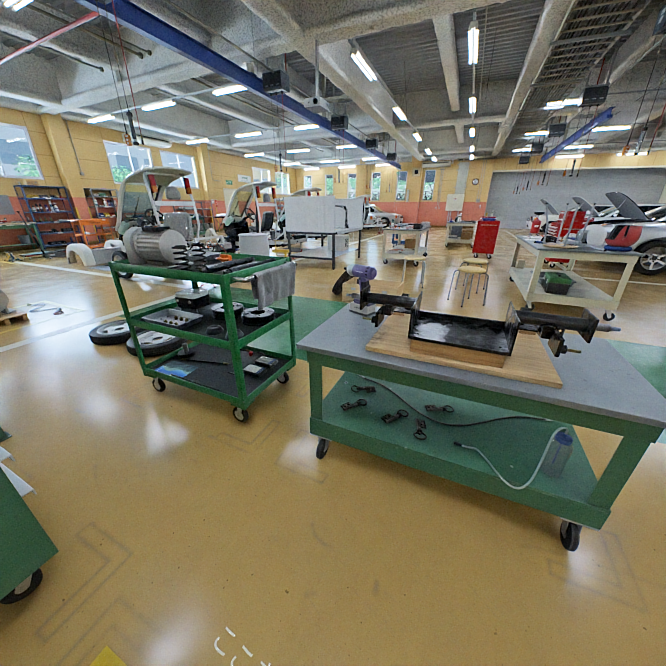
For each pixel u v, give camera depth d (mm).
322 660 746
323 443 1330
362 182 18780
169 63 5968
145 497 1176
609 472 842
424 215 18256
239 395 1448
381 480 1256
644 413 733
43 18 5230
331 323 1315
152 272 1372
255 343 2526
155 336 2501
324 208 5136
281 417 1636
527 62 5425
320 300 3699
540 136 11979
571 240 3645
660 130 11122
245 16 5034
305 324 2938
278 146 16280
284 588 893
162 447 1426
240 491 1205
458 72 8030
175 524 1075
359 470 1304
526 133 9984
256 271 1376
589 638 777
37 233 8249
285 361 1887
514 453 1096
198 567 945
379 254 7376
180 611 838
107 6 3369
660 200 14152
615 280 4785
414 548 1001
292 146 17480
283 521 1089
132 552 984
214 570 937
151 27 3855
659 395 804
